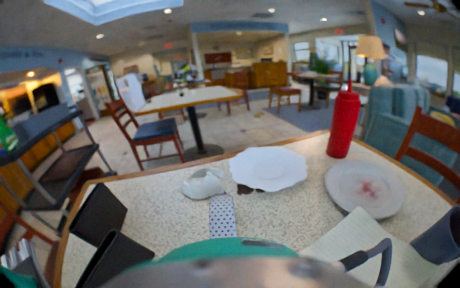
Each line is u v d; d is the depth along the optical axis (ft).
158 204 0.850
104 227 0.536
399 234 0.356
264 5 8.373
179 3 7.175
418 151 1.019
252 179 0.915
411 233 0.315
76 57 9.807
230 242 0.193
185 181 0.928
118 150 6.627
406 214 0.436
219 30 12.832
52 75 7.461
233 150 5.683
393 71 6.663
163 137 4.278
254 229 0.649
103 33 8.409
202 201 0.860
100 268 0.247
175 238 0.625
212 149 5.721
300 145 1.308
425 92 2.971
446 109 2.810
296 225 0.629
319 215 0.652
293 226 0.627
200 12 9.312
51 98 7.549
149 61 19.392
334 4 6.287
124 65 18.601
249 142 6.102
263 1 7.576
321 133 1.458
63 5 2.537
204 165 1.200
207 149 5.715
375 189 0.673
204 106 12.168
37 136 1.478
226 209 0.641
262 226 0.659
